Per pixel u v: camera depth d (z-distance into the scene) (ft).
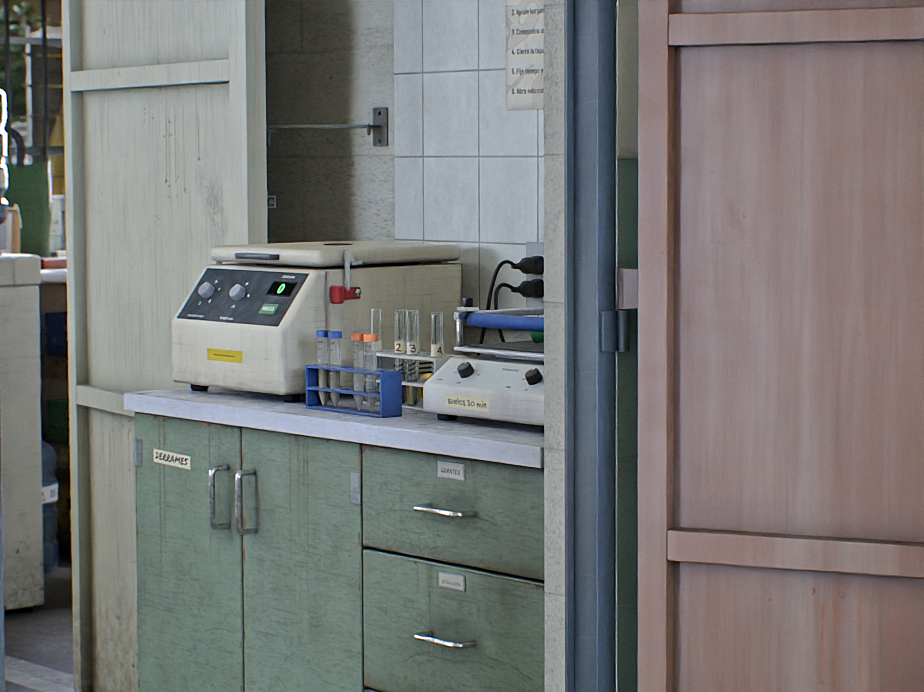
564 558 10.563
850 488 9.768
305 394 13.146
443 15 13.720
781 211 9.798
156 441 13.190
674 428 10.055
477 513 11.191
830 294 9.741
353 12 14.368
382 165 14.242
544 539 10.655
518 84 13.266
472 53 13.550
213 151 14.591
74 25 16.300
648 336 9.974
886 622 9.749
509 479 11.009
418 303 13.210
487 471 11.121
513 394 11.347
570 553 10.338
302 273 12.802
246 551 12.606
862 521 9.758
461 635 11.327
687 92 9.922
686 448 10.040
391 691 11.749
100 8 16.028
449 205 13.773
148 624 13.351
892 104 9.580
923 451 9.635
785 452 9.868
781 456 9.876
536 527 10.888
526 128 13.246
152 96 15.350
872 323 9.680
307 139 14.778
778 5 9.739
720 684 10.058
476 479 11.183
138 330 15.719
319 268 12.966
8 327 20.195
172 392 13.293
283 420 12.187
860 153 9.647
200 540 12.922
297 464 12.227
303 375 12.702
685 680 10.120
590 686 10.318
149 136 15.420
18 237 22.128
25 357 20.322
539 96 13.144
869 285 9.673
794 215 9.777
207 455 12.828
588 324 10.201
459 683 11.358
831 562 9.731
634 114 10.231
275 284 12.900
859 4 9.604
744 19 9.708
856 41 9.551
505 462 10.925
